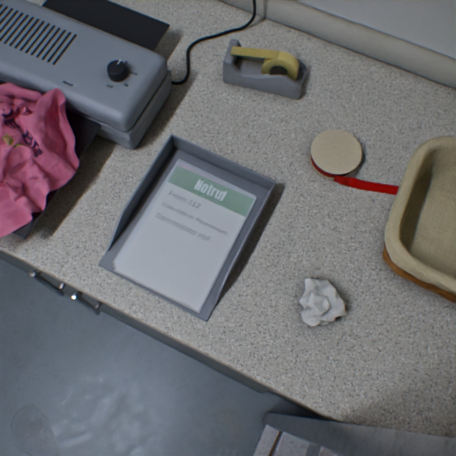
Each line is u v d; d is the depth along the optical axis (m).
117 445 1.468
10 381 1.537
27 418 1.496
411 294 0.723
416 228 0.747
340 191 0.787
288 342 0.698
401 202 0.667
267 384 0.677
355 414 0.662
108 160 0.809
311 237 0.757
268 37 0.905
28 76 0.753
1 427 1.487
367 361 0.688
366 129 0.830
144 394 1.522
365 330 0.704
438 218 0.753
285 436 1.000
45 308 1.623
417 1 0.739
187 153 0.809
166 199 0.774
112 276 0.735
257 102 0.851
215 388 1.528
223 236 0.750
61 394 1.522
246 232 0.756
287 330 0.704
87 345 1.578
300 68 0.839
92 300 1.278
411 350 0.693
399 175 0.797
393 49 0.852
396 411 0.663
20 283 1.655
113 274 0.736
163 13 0.927
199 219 0.761
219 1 0.938
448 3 0.719
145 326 1.210
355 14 0.812
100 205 0.778
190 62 0.884
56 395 1.521
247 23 0.902
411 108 0.846
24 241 0.756
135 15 0.863
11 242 0.755
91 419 1.495
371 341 0.698
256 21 0.919
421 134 0.826
